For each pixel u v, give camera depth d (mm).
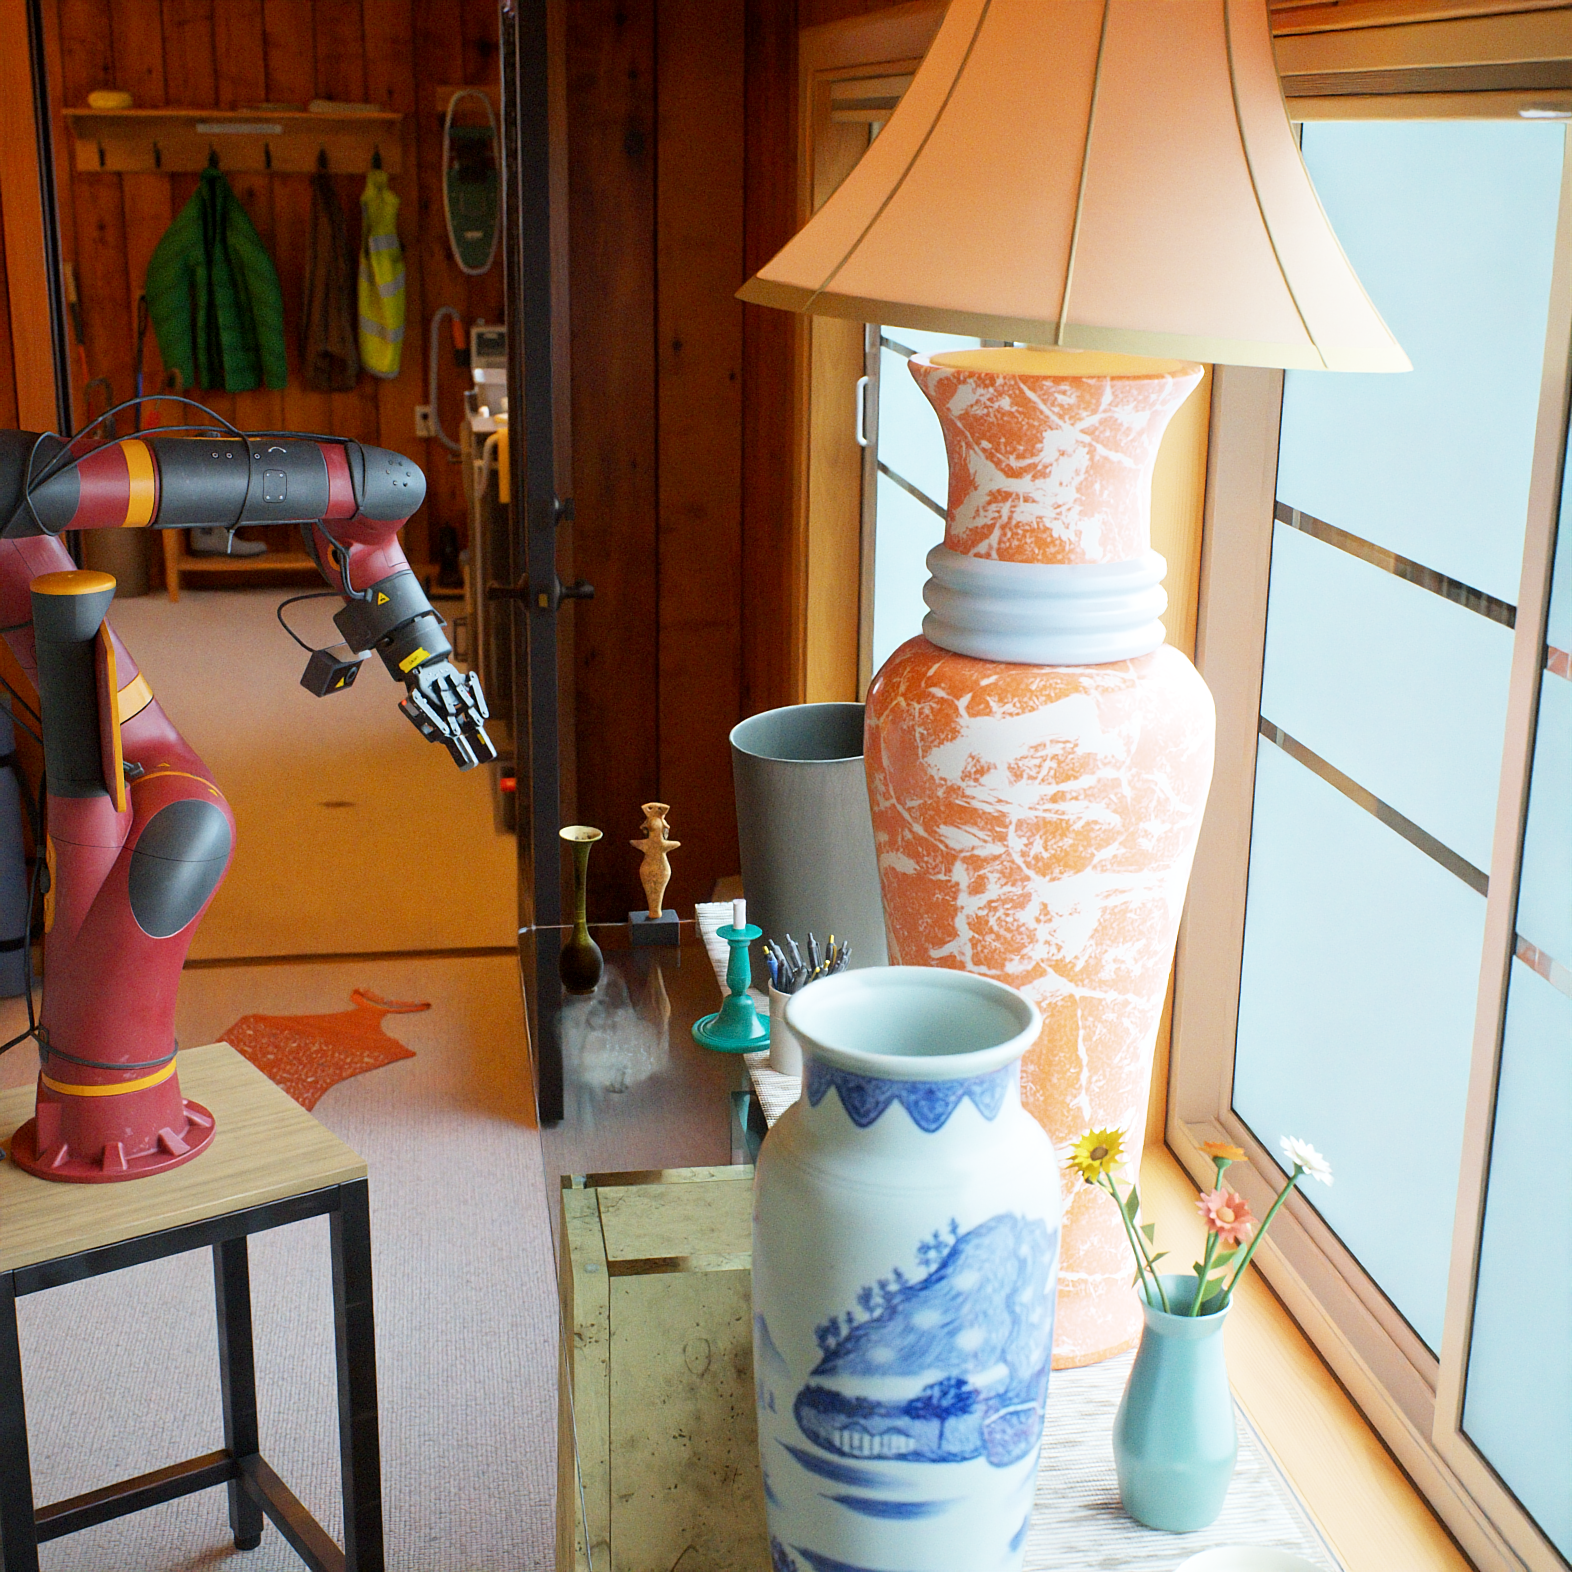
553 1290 3493
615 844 4867
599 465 4639
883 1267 1287
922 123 1599
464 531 8856
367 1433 2469
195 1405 3168
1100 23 1545
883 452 3768
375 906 5192
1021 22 1565
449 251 8559
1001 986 1381
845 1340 1306
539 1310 3434
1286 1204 2131
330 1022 4501
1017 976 1729
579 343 4565
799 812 2464
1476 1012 1643
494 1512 2933
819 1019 1371
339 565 2531
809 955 2409
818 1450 1338
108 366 8486
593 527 4672
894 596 3714
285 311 8529
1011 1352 1323
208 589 8669
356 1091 4200
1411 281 1810
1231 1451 1595
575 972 2573
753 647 4622
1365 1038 1946
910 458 3557
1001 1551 1374
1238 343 1491
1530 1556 1585
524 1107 4142
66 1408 3156
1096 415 1634
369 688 7188
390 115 8167
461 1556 2842
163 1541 2864
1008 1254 1302
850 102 3558
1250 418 2120
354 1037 4430
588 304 4547
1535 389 1612
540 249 3611
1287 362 1502
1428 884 1812
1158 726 1682
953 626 1723
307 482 2376
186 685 7195
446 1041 4434
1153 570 1707
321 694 2611
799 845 2481
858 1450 1325
